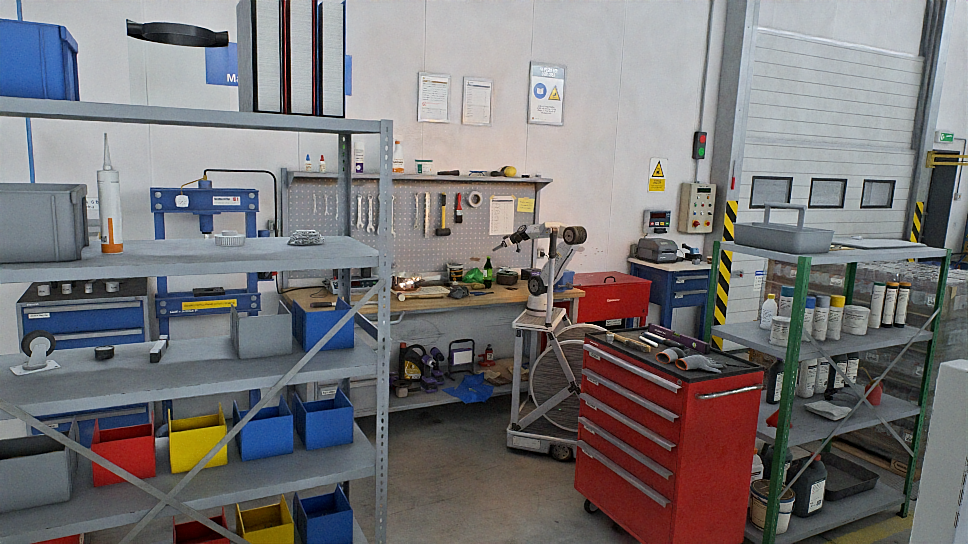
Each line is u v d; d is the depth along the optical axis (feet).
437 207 15.371
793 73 20.067
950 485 1.849
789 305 10.510
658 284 17.708
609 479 10.061
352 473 6.213
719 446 8.956
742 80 18.404
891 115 22.690
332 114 5.822
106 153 5.372
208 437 6.084
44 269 4.774
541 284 12.968
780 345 9.454
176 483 5.827
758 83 19.448
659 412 8.843
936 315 10.548
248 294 12.760
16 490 5.281
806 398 11.054
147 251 5.673
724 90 18.821
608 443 10.045
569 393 12.441
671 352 9.251
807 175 20.893
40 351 5.600
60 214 4.969
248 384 5.609
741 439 9.150
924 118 23.189
